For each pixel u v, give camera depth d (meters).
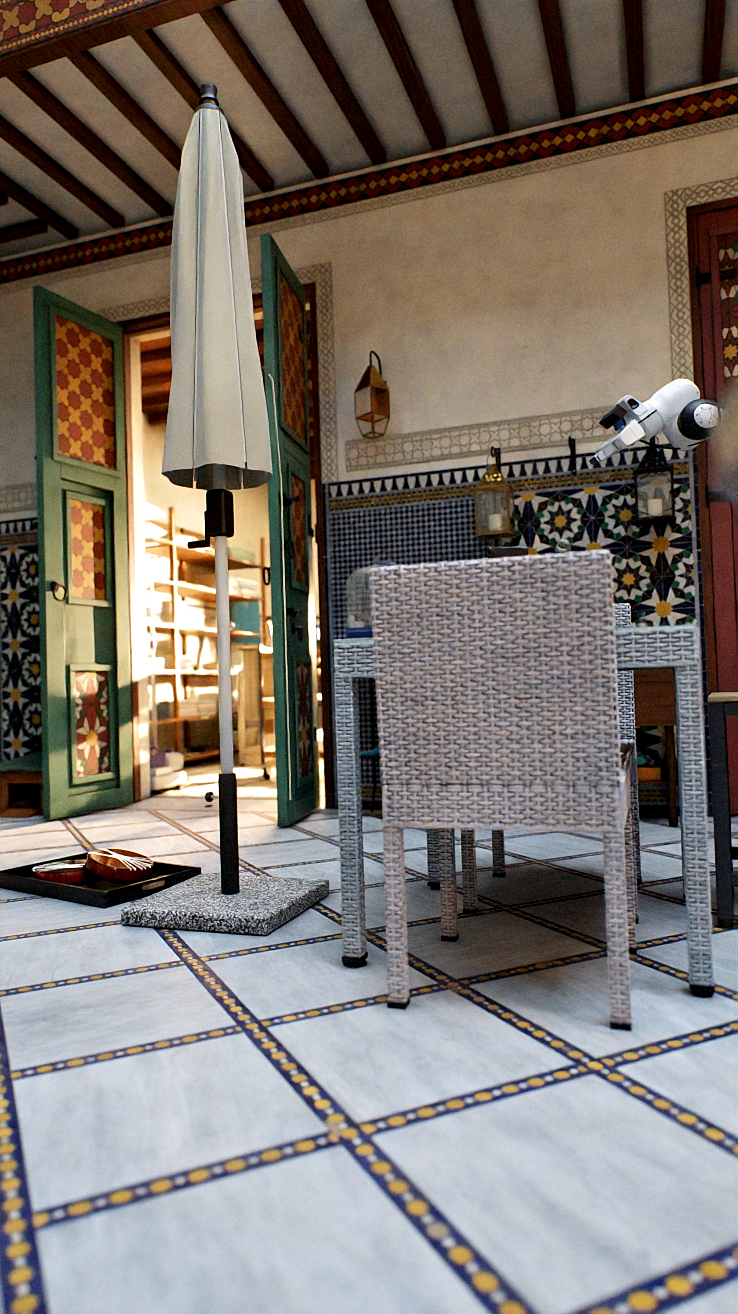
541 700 1.634
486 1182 1.121
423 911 2.450
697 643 1.752
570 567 1.598
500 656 1.652
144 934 2.310
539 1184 1.113
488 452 4.277
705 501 3.933
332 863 3.148
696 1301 0.897
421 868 3.017
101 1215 1.078
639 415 2.268
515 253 4.253
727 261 3.929
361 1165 1.171
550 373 4.184
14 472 5.266
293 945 2.170
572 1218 1.041
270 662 6.218
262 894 2.503
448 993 1.802
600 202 4.120
